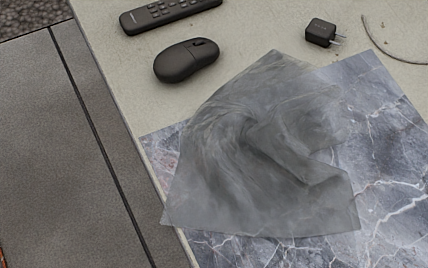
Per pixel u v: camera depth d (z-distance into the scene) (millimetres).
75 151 1939
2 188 1886
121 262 1770
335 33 1089
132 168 1907
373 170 980
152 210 1841
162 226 1817
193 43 1060
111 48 1103
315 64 1077
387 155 992
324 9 1132
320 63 1078
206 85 1062
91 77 2066
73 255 1783
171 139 1015
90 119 2000
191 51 1047
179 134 1019
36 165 1919
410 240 926
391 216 944
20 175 1905
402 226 936
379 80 1058
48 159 1928
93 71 2077
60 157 1930
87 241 1802
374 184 969
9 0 2229
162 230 1812
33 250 1793
